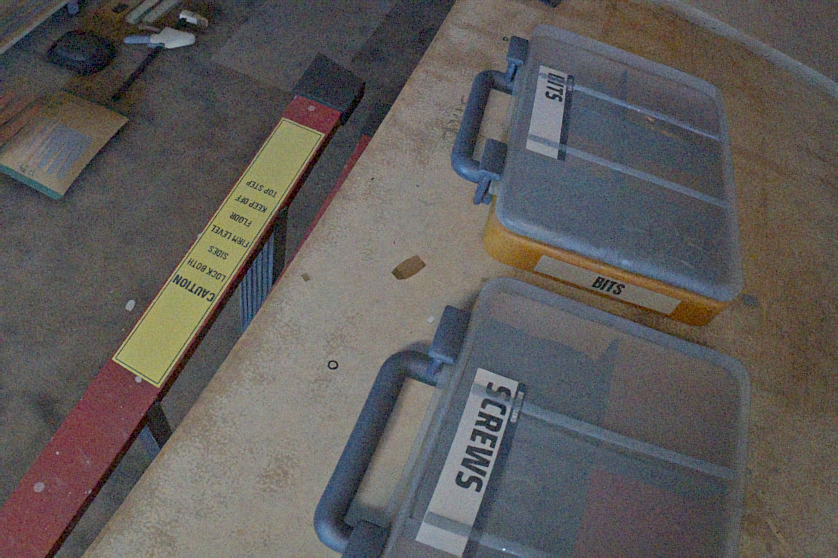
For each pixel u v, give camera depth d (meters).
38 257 1.537
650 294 0.384
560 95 0.483
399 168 0.496
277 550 0.303
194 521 0.314
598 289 0.402
